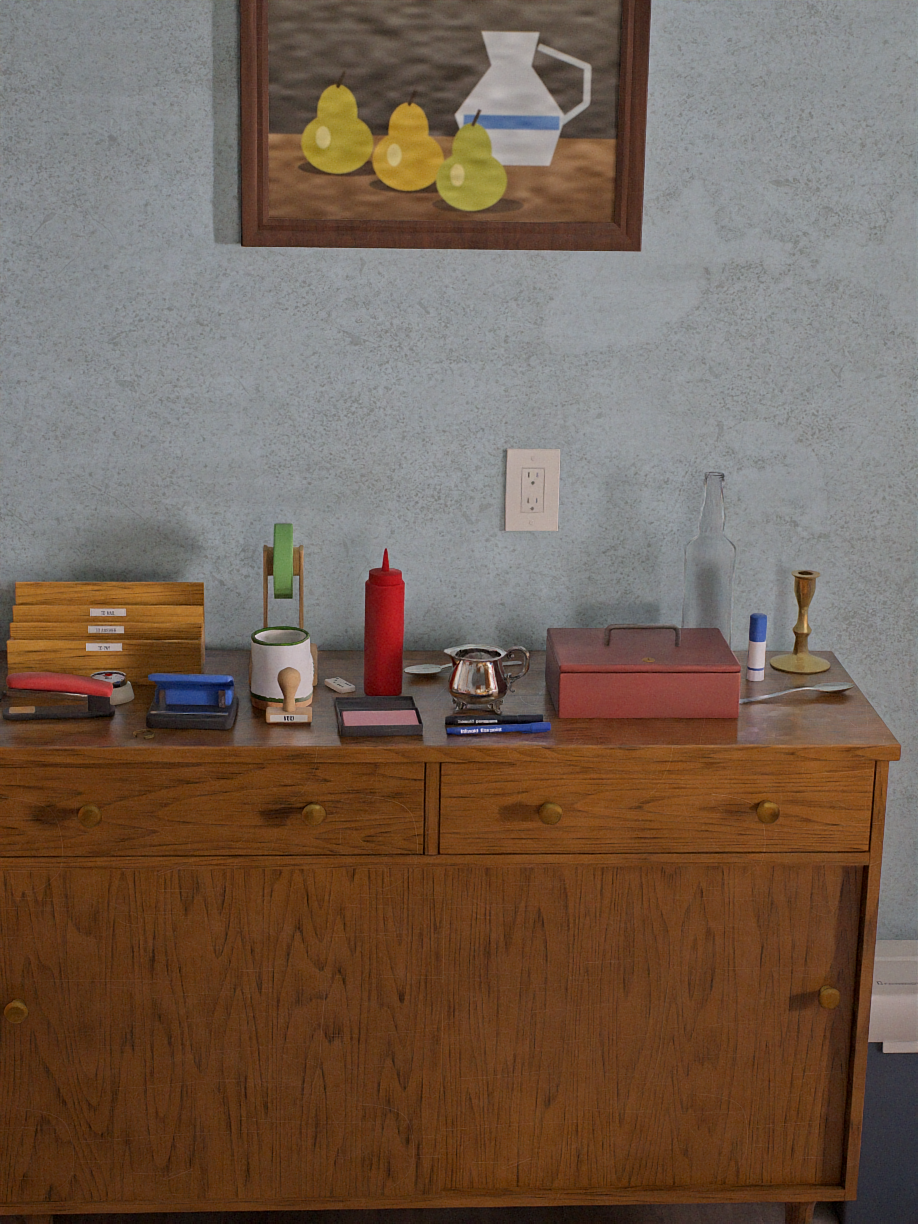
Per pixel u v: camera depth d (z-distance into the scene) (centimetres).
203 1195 318.5
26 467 332.5
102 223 323.5
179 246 325.1
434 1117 317.5
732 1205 351.6
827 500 341.9
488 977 313.9
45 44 316.2
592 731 307.3
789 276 332.1
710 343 334.1
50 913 305.3
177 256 325.5
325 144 321.4
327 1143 317.5
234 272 326.7
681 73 323.0
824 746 304.1
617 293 331.1
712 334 333.7
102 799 300.7
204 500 335.6
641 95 320.9
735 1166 324.6
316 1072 314.4
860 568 345.2
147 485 334.5
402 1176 319.7
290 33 316.9
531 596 343.0
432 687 324.2
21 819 300.7
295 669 306.8
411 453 335.7
